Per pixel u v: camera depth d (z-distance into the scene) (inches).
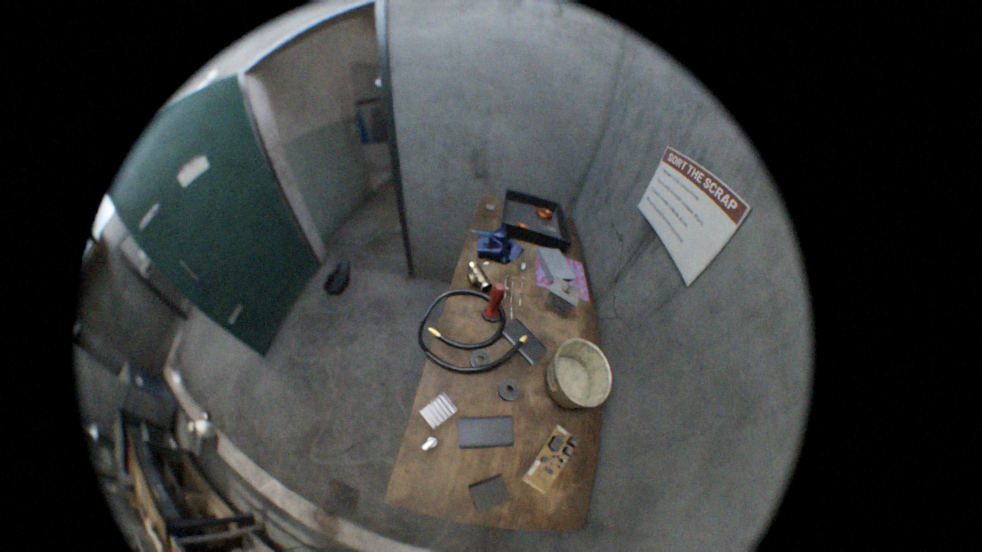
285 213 47.70
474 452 17.93
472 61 12.12
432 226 50.60
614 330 19.98
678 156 5.18
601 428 18.35
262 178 32.70
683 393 8.72
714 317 6.27
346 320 63.63
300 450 46.48
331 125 48.03
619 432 15.22
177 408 45.03
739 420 3.10
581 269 28.09
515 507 15.54
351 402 52.90
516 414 19.35
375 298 67.11
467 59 11.83
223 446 43.29
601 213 23.38
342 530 37.96
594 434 18.08
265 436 47.04
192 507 19.16
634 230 15.86
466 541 38.09
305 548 33.66
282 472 43.12
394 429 50.29
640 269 15.46
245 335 48.16
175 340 61.55
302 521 37.54
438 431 18.76
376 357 58.39
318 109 36.61
